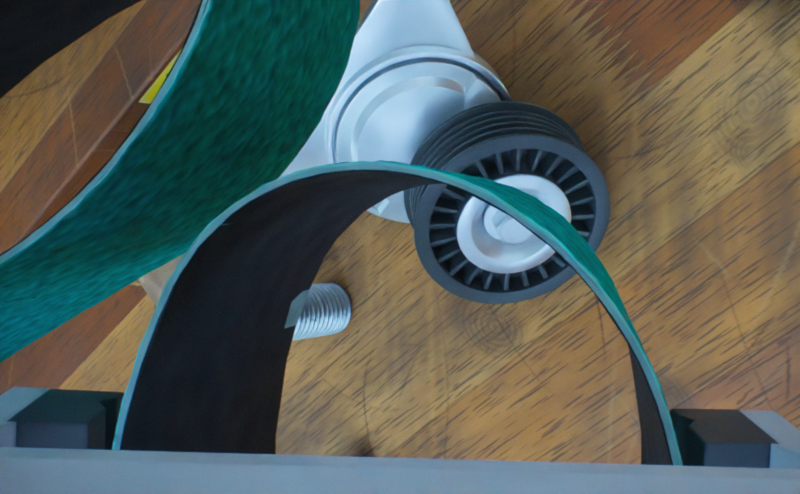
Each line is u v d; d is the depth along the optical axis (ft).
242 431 0.494
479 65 0.910
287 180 0.364
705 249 0.927
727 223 0.915
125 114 1.354
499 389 1.054
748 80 0.907
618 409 0.974
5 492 0.218
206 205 0.493
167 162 0.416
